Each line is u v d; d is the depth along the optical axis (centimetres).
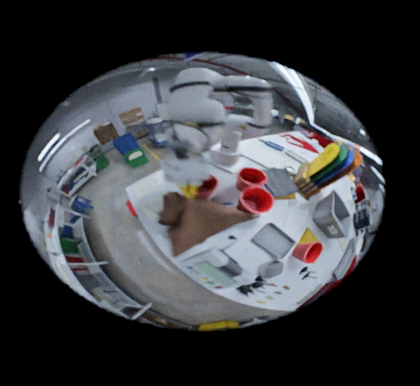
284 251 21.0
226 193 37.4
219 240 27.1
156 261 82.5
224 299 37.9
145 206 35.1
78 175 219.0
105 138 231.5
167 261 83.6
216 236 28.0
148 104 204.5
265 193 27.4
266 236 26.0
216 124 16.1
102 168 199.7
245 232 28.1
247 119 21.7
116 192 147.5
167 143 11.9
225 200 35.6
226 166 45.0
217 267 15.1
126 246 91.5
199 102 10.5
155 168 178.1
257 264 20.3
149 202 36.1
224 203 33.9
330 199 19.1
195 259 17.8
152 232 29.0
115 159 226.7
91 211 122.2
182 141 12.0
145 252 89.3
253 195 31.5
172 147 12.3
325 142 79.1
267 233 26.6
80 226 79.5
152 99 185.8
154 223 31.1
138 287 45.7
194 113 13.0
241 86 6.1
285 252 20.3
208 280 14.5
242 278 11.9
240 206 27.5
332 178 18.0
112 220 114.5
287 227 27.0
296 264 15.7
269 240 25.0
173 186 40.5
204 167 19.5
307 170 34.1
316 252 11.9
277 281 12.5
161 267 77.5
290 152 55.6
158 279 64.1
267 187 34.2
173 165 19.0
